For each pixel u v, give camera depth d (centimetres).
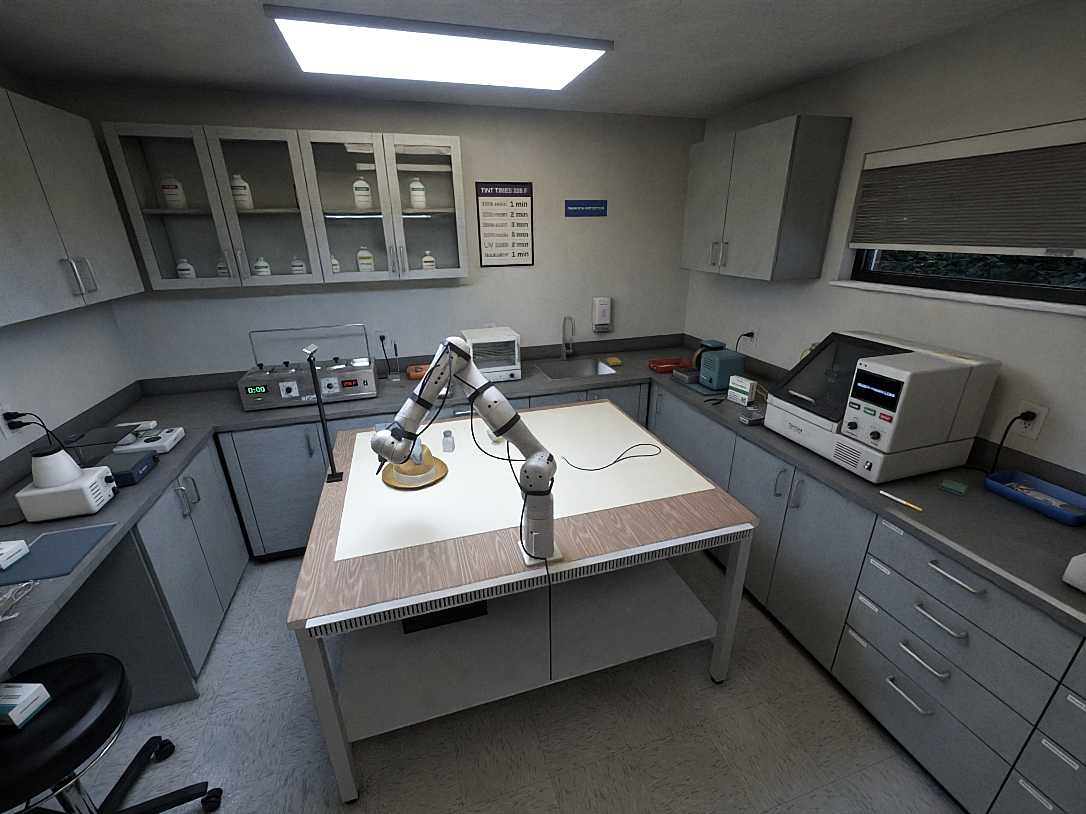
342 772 147.4
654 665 200.6
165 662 179.4
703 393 256.6
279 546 258.3
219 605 213.1
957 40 171.6
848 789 155.7
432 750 169.1
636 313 343.3
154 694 182.8
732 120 285.2
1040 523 144.3
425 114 260.9
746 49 187.6
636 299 339.3
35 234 159.1
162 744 166.9
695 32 170.5
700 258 280.9
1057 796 119.1
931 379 153.5
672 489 180.6
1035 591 117.8
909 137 191.0
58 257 168.6
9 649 105.3
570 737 172.7
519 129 277.6
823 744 169.3
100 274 191.3
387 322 293.6
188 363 268.9
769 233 227.3
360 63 189.6
